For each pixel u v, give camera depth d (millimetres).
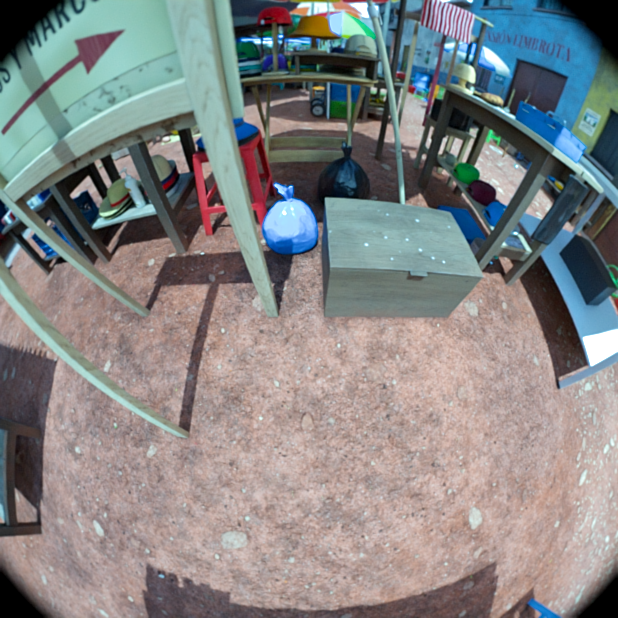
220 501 603
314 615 373
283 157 1387
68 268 1102
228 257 1095
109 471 588
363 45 623
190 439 697
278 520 582
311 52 664
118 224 1291
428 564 464
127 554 412
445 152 1458
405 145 1934
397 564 482
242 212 416
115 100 168
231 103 232
